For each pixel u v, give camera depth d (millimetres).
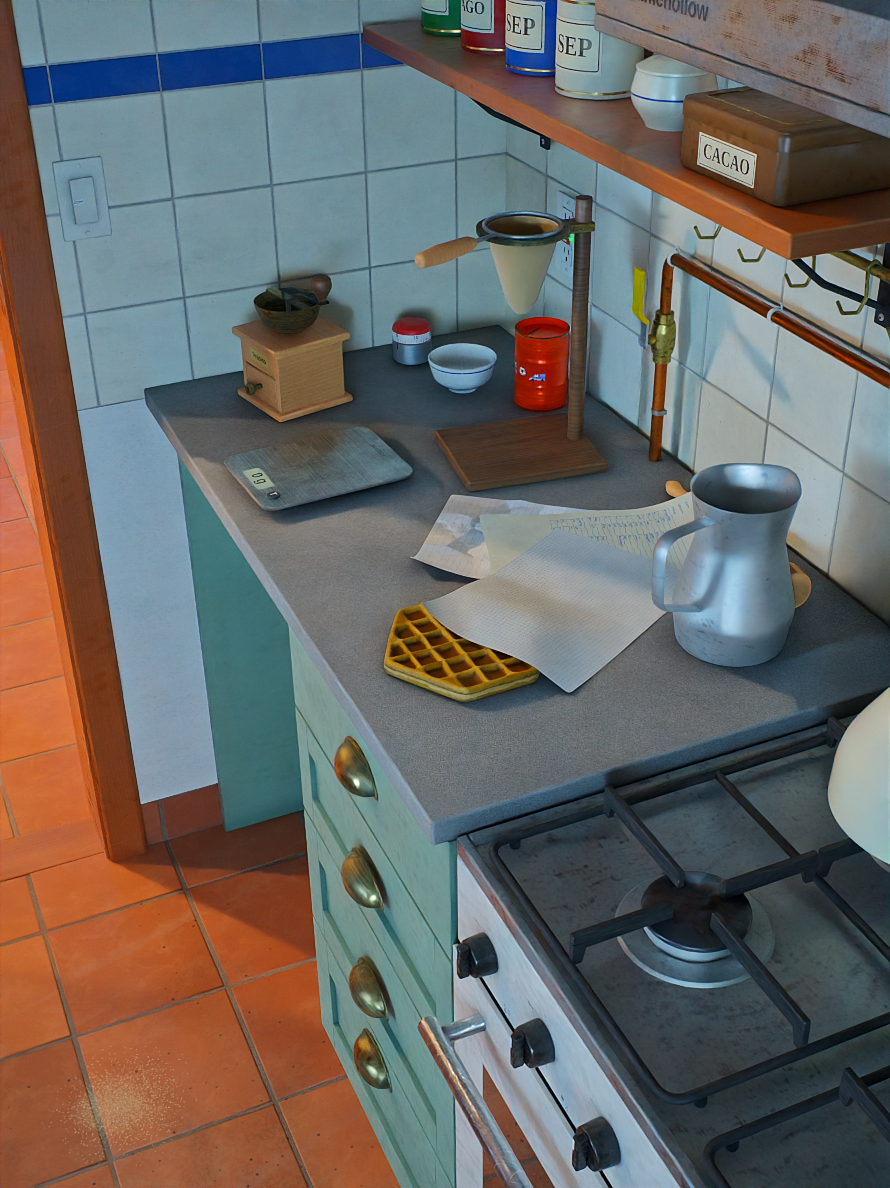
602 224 2073
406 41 1988
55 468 2237
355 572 1769
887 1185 1072
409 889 1572
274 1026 2326
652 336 1906
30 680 3150
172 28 2009
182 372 2263
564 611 1677
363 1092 2028
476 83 1784
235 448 2062
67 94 1995
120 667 2478
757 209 1337
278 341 2108
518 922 1294
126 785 2584
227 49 2053
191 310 2219
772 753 1478
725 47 908
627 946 1274
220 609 2477
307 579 1757
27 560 3586
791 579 1582
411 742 1483
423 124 2226
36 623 3342
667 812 1428
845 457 1680
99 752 2526
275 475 1950
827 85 827
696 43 935
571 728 1499
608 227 2060
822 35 821
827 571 1762
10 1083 2239
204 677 2559
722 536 1517
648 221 1957
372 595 1724
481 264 2384
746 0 878
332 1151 2127
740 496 1596
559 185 2165
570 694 1550
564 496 1926
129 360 2218
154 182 2102
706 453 1955
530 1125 1361
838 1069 1162
